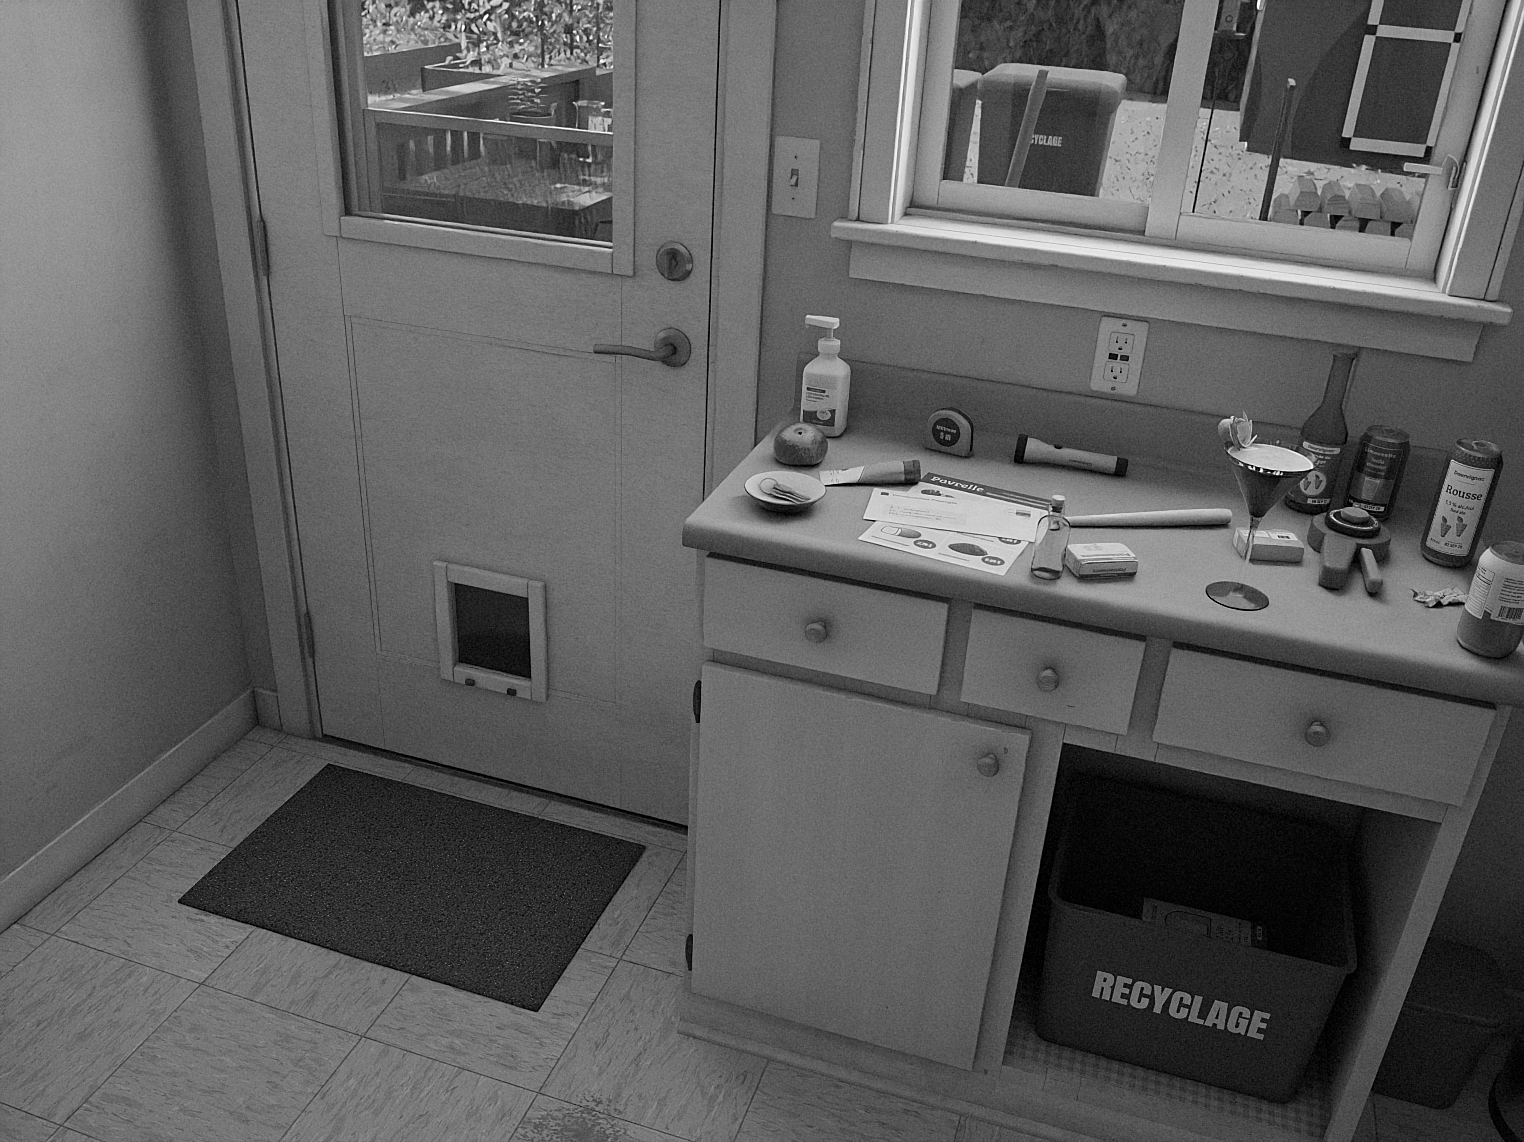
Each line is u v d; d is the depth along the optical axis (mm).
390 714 2676
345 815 2534
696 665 1813
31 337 2054
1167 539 1713
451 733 2645
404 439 2381
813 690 1747
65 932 2219
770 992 2003
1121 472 1888
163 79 2213
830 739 1771
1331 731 1542
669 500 2256
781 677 1770
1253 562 1664
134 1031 2037
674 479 2236
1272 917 2119
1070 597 1559
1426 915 1625
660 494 2257
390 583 2535
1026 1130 1954
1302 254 1849
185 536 2484
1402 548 1727
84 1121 1883
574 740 2550
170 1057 1997
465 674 2551
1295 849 2061
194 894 2313
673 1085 2005
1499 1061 2124
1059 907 1863
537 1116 1940
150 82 2186
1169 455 1932
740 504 1741
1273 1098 1897
